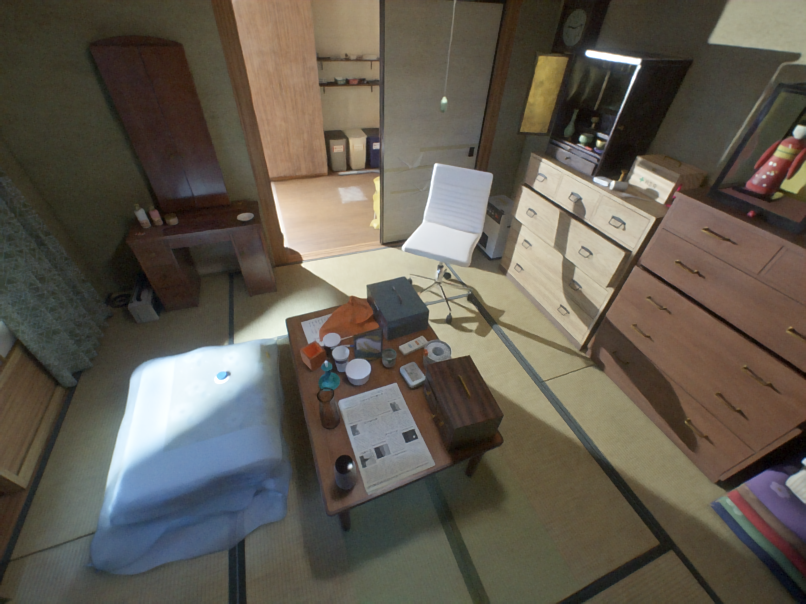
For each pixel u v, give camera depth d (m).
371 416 1.502
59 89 1.855
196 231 2.217
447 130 2.829
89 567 1.385
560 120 2.280
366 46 4.226
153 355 2.208
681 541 1.541
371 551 1.467
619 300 2.015
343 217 3.713
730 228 1.445
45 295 1.794
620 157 2.062
